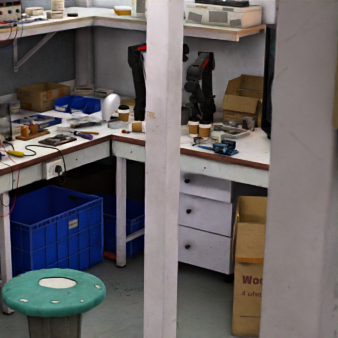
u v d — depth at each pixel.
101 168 5.993
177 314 4.641
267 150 4.696
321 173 1.276
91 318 4.576
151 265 3.673
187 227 5.001
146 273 3.699
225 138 4.912
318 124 1.259
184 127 4.961
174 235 3.656
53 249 4.887
